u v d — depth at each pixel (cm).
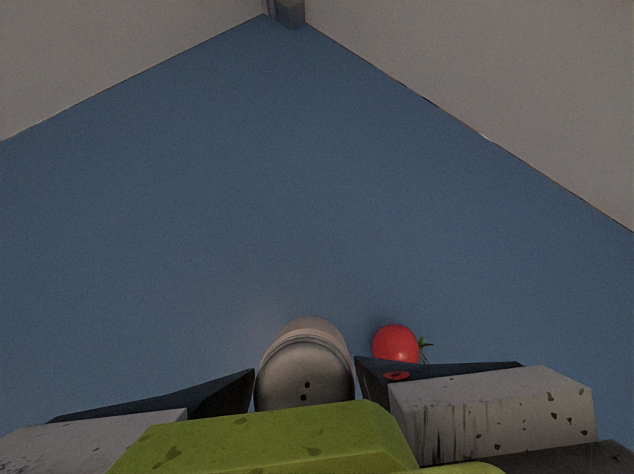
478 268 29.2
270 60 43.5
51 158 34.8
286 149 35.8
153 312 26.9
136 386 24.2
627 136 26.4
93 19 34.3
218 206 32.1
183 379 24.5
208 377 24.6
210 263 29.1
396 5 34.7
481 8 28.5
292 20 45.7
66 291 27.7
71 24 33.2
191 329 26.3
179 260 29.2
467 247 30.2
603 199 31.4
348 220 31.5
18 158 34.7
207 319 26.7
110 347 25.5
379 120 38.2
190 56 43.8
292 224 31.2
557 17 24.7
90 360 25.0
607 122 26.8
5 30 29.9
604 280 28.8
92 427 5.4
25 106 35.3
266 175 34.0
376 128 37.6
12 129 35.9
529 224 31.6
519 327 26.7
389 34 37.9
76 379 24.3
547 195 33.3
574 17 24.0
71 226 30.7
